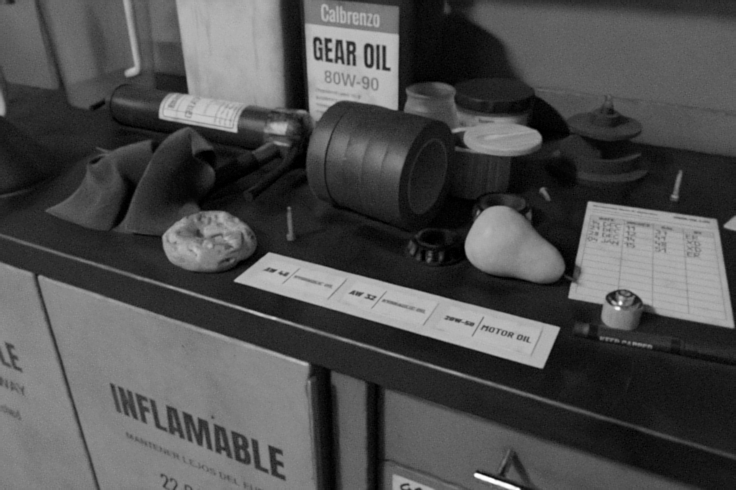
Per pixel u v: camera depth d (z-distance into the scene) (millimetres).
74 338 786
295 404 659
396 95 925
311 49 962
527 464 609
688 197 812
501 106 902
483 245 625
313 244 716
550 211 781
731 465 461
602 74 997
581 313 604
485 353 555
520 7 1006
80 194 806
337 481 716
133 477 874
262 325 611
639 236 725
